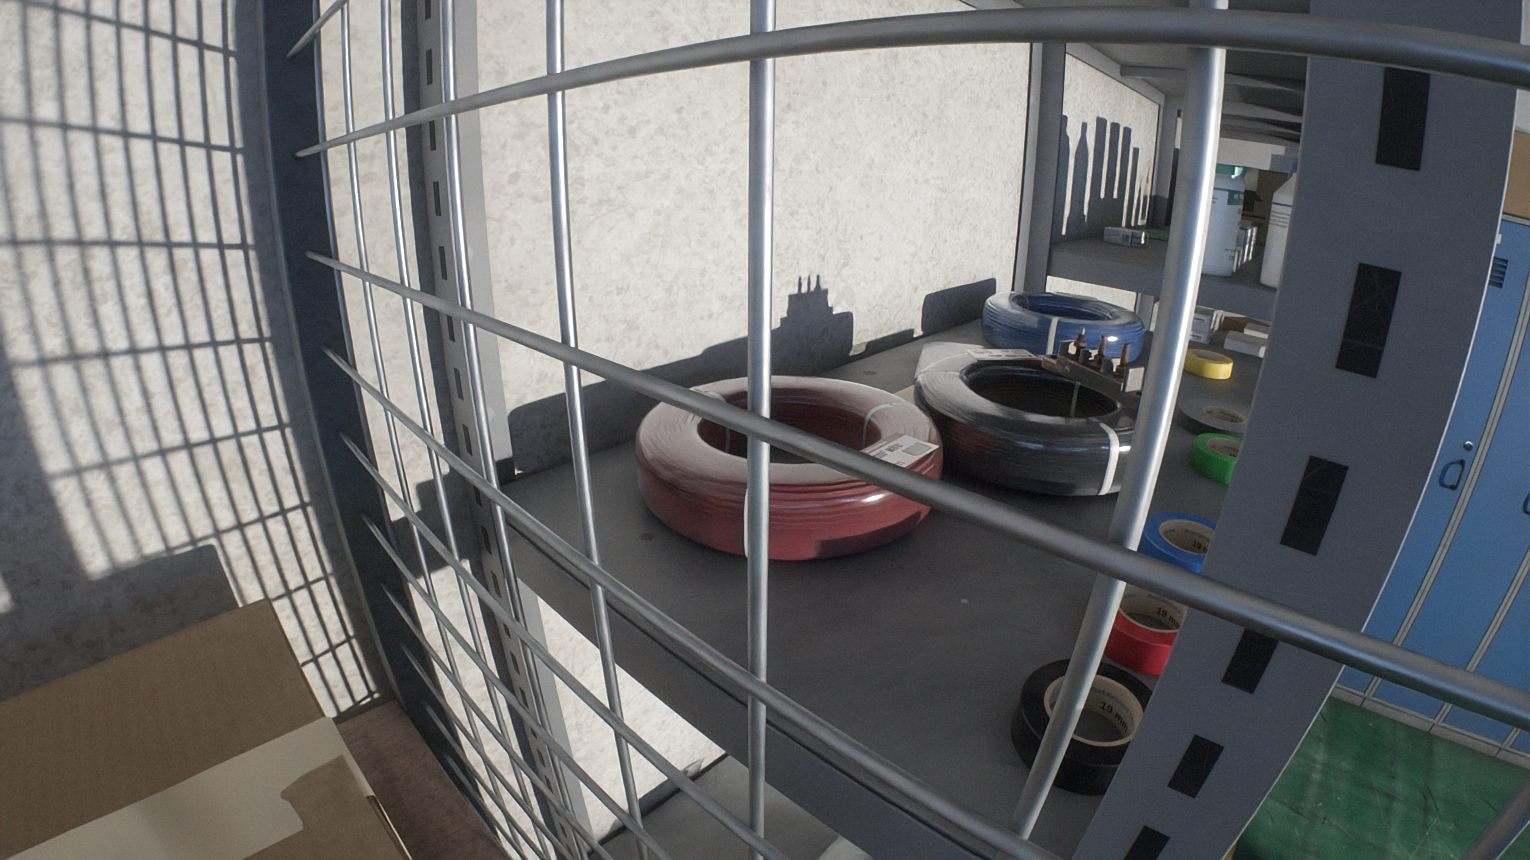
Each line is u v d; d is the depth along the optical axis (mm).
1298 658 115
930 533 403
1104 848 160
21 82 187
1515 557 1397
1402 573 1688
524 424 463
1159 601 314
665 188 496
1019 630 315
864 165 664
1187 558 335
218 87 262
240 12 256
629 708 624
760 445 100
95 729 182
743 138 538
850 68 609
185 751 186
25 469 230
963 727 258
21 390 223
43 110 200
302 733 205
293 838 164
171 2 229
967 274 890
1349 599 106
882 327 767
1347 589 106
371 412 378
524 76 388
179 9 233
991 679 284
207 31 247
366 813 179
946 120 756
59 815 143
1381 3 76
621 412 526
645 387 109
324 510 368
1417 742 1643
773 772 271
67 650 256
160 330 274
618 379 114
